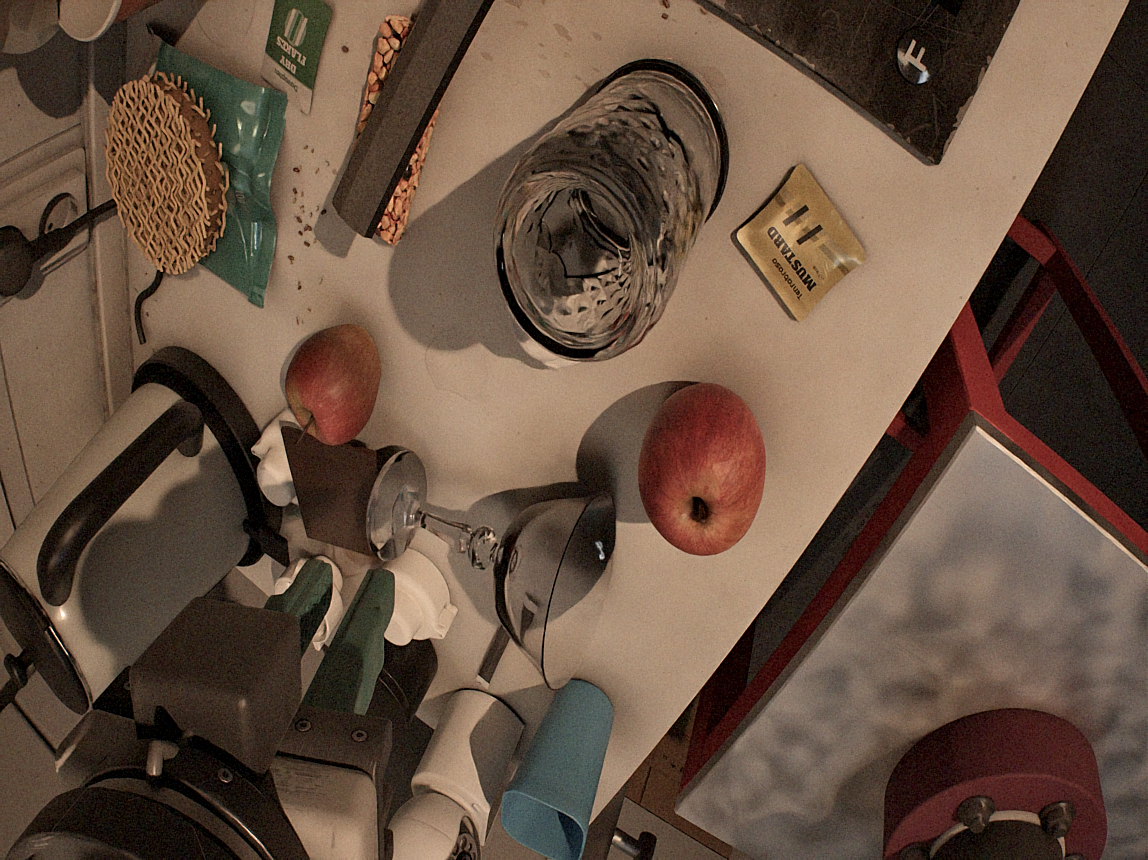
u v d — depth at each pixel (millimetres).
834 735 443
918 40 248
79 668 389
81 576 398
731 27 282
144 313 528
